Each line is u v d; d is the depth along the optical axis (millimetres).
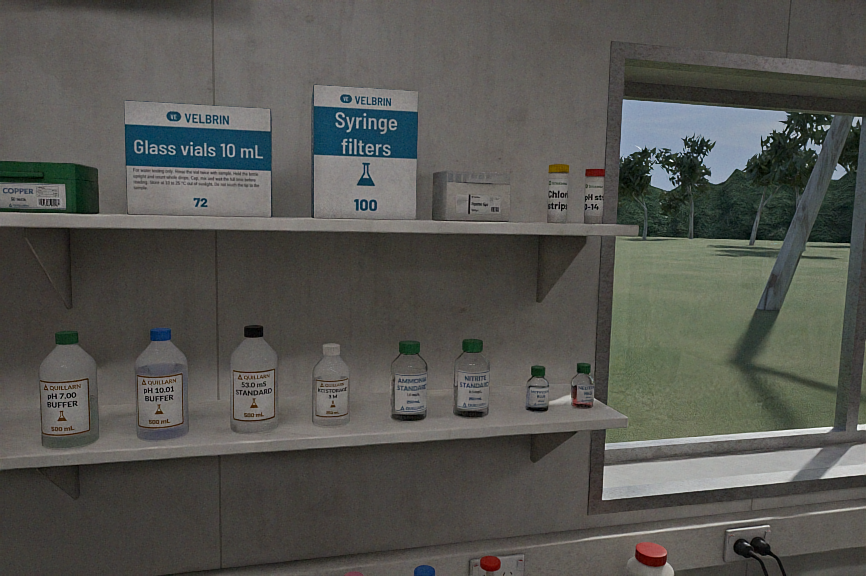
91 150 1103
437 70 1235
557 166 1076
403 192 1013
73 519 1161
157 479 1190
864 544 1572
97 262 1124
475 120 1264
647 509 1464
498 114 1275
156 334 977
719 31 1376
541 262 1312
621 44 1319
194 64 1128
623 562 1404
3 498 1128
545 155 1309
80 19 1077
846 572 1634
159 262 1149
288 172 1187
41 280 1106
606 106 1330
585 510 1424
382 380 1276
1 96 1061
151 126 917
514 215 1306
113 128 1107
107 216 902
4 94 1062
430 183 1256
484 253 1299
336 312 1238
